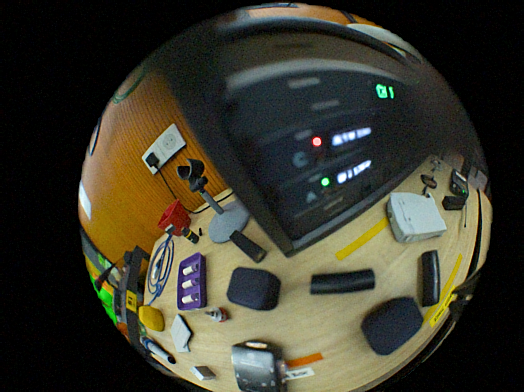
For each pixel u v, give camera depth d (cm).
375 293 10.4
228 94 5.4
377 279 11.4
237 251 21.7
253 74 5.1
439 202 12.1
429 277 6.6
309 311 11.9
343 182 13.6
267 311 13.2
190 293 17.2
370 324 6.3
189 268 19.9
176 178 32.5
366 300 10.4
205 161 34.1
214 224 26.6
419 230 10.5
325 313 11.1
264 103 6.7
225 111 6.2
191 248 26.7
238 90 5.6
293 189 12.1
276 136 8.6
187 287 17.4
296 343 9.3
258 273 13.4
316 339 9.1
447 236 8.3
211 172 37.0
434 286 5.2
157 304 16.0
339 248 16.2
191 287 18.1
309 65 5.3
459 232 6.5
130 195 24.6
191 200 39.4
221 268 20.1
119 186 19.3
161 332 9.5
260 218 11.3
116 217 22.5
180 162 30.4
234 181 8.4
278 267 17.4
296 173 11.1
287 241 15.0
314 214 15.5
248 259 19.9
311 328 10.3
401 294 8.6
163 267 25.5
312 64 5.3
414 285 8.2
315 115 8.3
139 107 10.7
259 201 10.2
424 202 12.2
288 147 9.4
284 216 13.7
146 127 17.2
